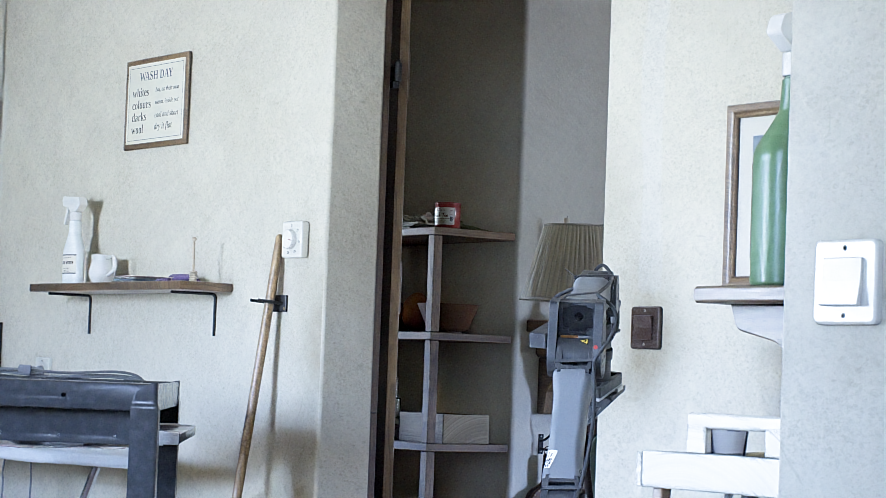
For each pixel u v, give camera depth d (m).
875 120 2.146
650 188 4.305
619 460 4.328
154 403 4.312
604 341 3.537
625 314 4.340
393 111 5.373
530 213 7.901
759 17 4.095
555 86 7.981
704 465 2.851
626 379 4.326
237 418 5.465
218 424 5.535
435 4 8.350
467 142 8.136
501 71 8.000
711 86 4.186
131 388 4.314
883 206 2.131
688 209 4.215
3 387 4.301
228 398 5.505
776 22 2.350
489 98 8.047
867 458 2.128
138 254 5.916
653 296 4.279
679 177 4.241
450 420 7.698
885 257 2.125
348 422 5.228
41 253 6.373
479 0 8.132
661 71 4.301
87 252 6.149
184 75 5.755
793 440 2.207
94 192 6.138
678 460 2.886
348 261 5.238
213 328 5.570
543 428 7.915
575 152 8.030
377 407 5.363
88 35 6.225
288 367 5.295
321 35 5.271
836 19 2.196
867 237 2.145
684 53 4.251
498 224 7.959
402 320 8.213
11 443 5.686
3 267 6.566
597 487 4.375
